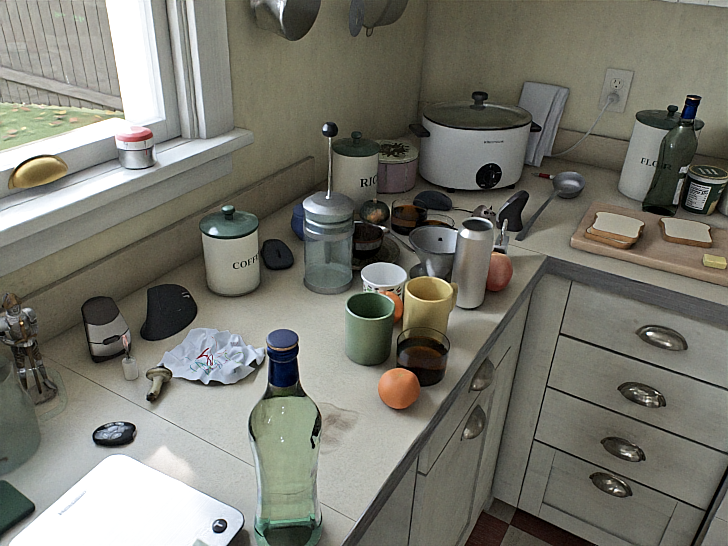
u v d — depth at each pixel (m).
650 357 1.397
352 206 1.163
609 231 1.400
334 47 1.576
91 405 0.939
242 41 1.285
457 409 1.165
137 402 0.948
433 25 1.969
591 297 1.408
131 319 1.127
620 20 1.702
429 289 1.117
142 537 0.733
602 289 1.386
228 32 1.244
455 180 1.646
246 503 0.800
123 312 1.145
